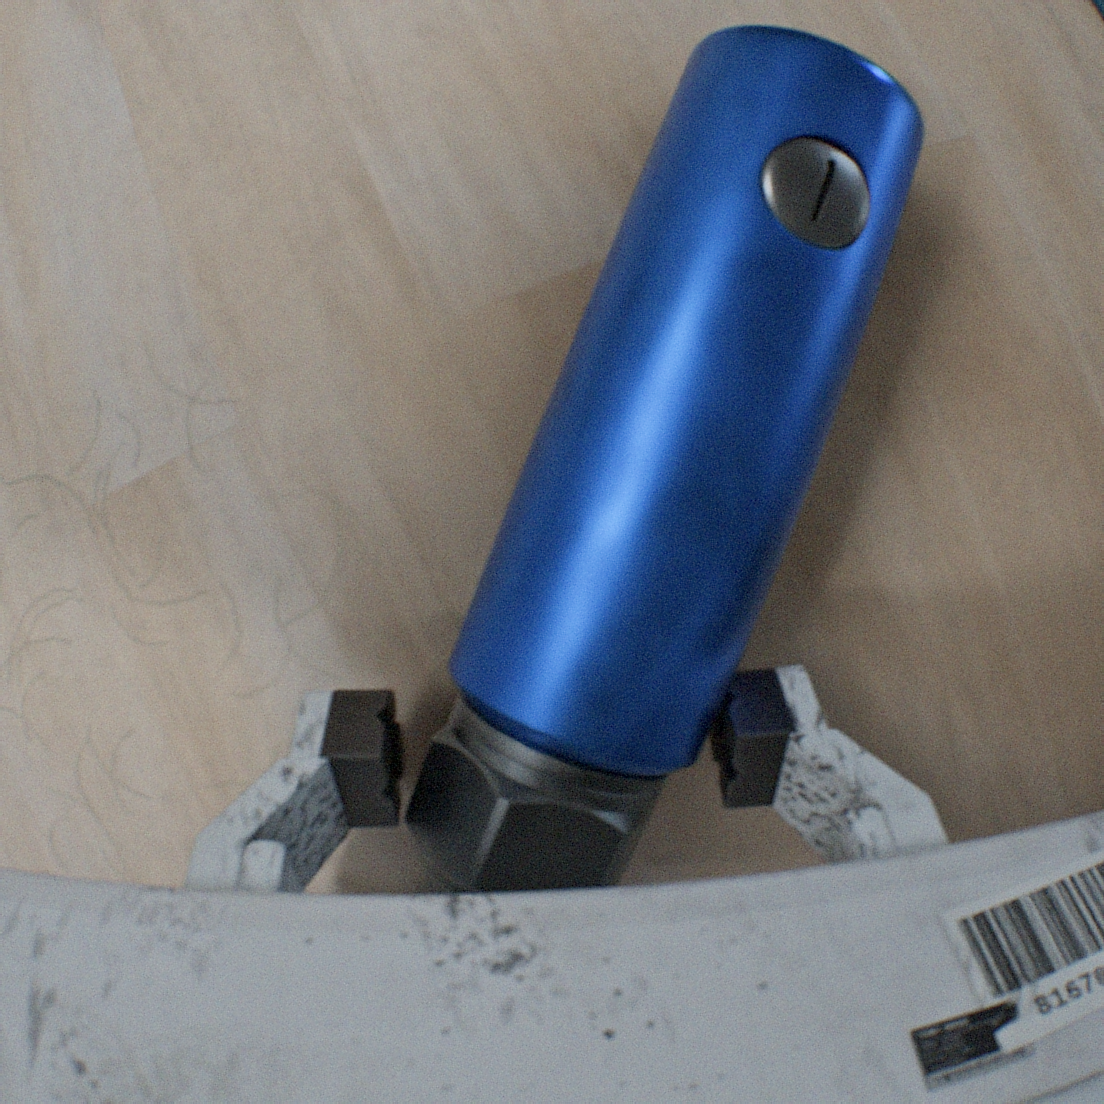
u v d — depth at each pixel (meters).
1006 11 0.161
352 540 0.160
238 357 0.158
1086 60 0.163
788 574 0.164
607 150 0.159
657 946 0.089
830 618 0.165
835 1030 0.078
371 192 0.158
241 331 0.158
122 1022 0.078
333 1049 0.078
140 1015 0.079
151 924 0.090
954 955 0.084
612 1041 0.080
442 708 0.162
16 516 0.157
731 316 0.113
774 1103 0.072
